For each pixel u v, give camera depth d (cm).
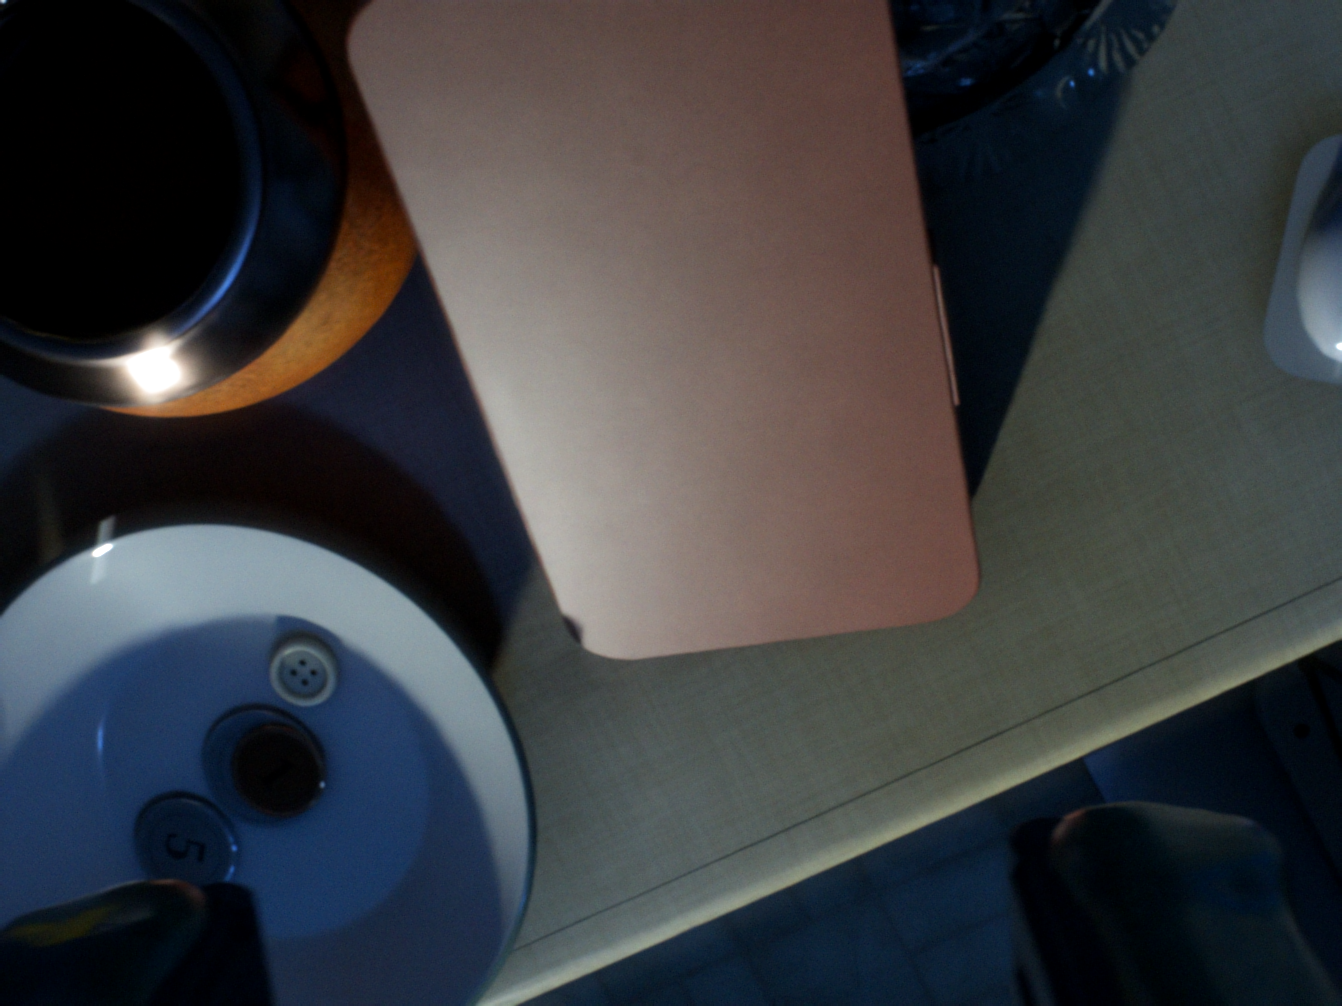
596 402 33.4
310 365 33.2
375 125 29.4
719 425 33.7
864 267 31.3
